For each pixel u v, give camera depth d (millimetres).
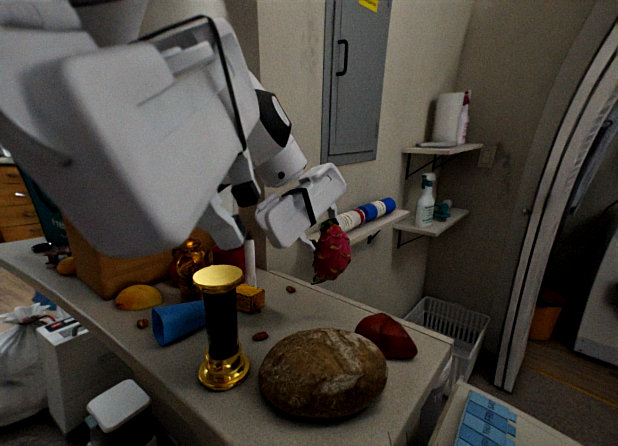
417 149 1430
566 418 1673
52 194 128
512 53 1655
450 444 559
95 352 1478
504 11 1652
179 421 1314
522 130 1685
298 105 892
